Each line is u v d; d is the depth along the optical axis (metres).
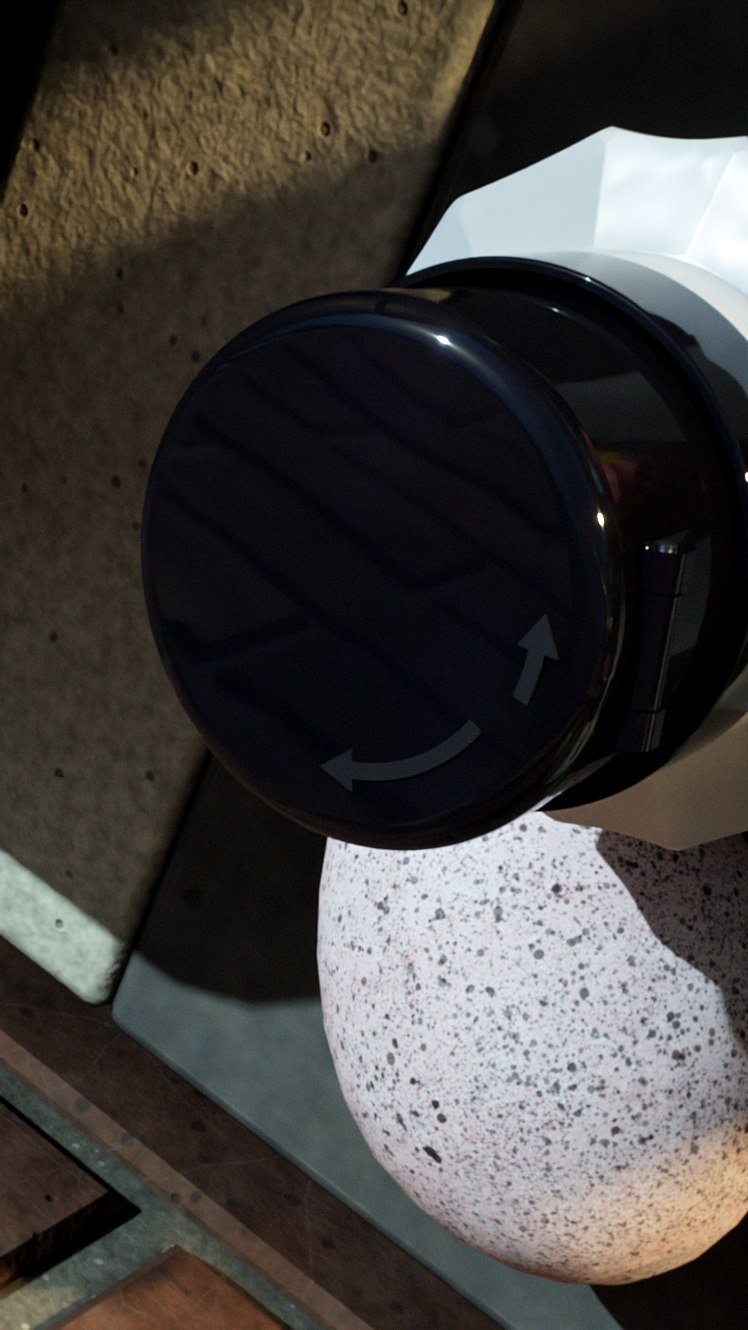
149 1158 0.379
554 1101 0.258
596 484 0.162
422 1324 0.367
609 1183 0.261
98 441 0.348
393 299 0.168
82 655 0.357
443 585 0.168
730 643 0.185
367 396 0.169
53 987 0.409
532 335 0.170
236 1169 0.384
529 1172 0.262
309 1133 0.351
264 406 0.174
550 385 0.164
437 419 0.166
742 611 0.181
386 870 0.271
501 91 0.302
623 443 0.168
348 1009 0.274
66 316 0.346
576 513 0.162
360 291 0.170
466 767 0.170
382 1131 0.273
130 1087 0.392
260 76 0.321
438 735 0.171
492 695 0.168
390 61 0.309
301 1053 0.349
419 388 0.166
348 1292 0.367
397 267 0.317
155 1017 0.363
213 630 0.180
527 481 0.163
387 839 0.176
